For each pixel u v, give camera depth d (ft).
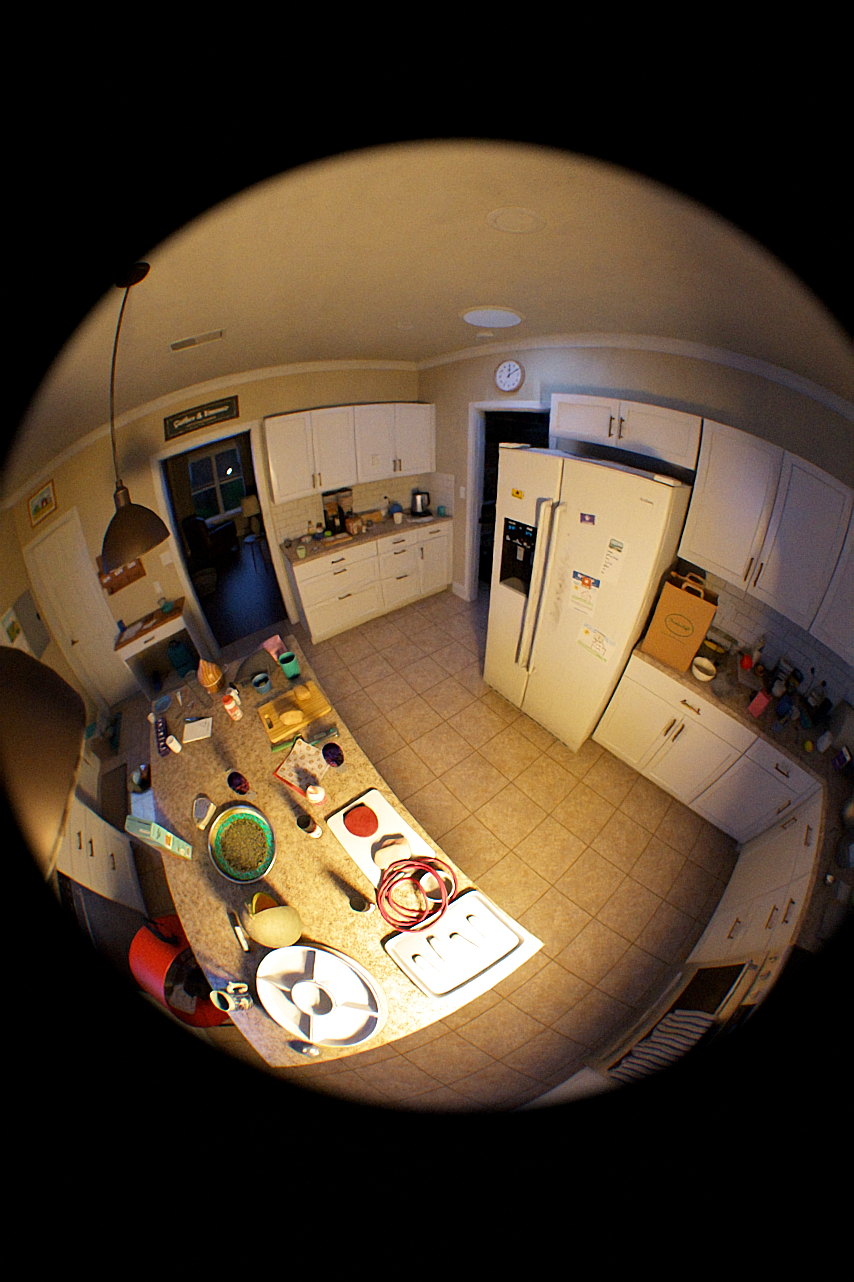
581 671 5.245
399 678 8.291
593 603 4.554
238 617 10.518
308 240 0.920
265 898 1.479
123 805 3.395
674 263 0.857
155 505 5.085
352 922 1.658
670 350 3.148
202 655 7.251
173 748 2.626
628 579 3.923
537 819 5.148
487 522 12.998
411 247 1.504
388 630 10.017
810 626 2.595
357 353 6.074
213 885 1.535
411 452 9.112
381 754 6.351
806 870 1.065
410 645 9.429
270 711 3.465
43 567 2.362
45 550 2.293
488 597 11.782
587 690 5.279
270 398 6.009
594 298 2.442
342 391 7.318
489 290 2.774
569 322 3.673
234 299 1.503
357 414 7.249
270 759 2.956
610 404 4.058
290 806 2.532
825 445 1.642
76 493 2.676
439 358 7.306
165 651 6.884
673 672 4.239
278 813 2.435
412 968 1.346
